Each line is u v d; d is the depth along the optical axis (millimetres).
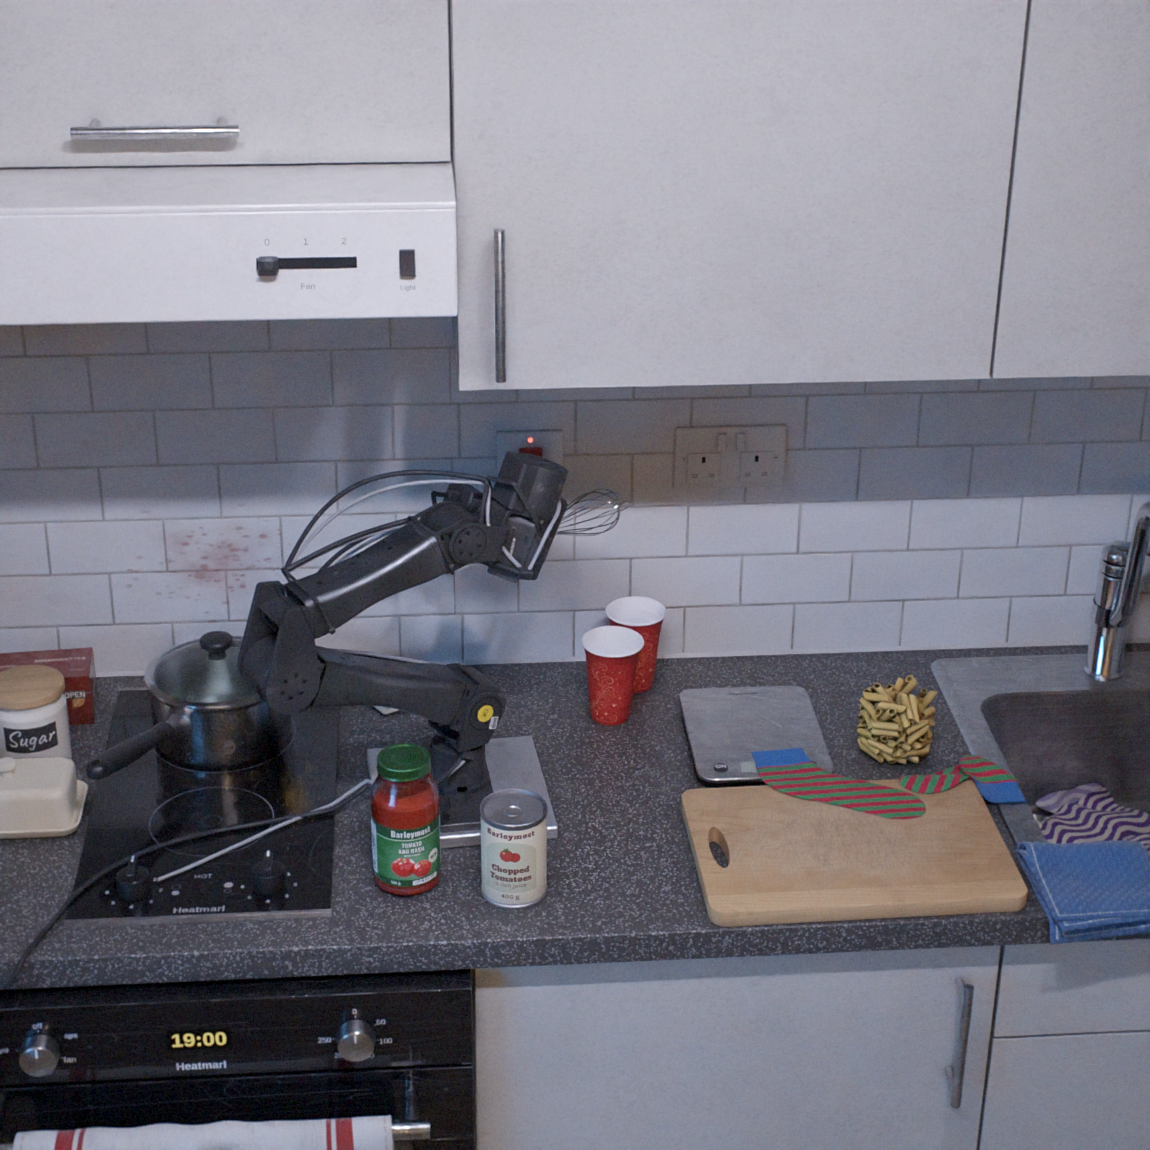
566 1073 2362
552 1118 2389
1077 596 2826
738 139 2174
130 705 2674
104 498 2643
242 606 2727
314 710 2667
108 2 2059
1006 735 2753
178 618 2727
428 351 2592
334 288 2073
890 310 2272
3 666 2632
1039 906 2311
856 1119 2427
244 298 2070
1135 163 2221
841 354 2290
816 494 2725
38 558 2673
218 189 2075
